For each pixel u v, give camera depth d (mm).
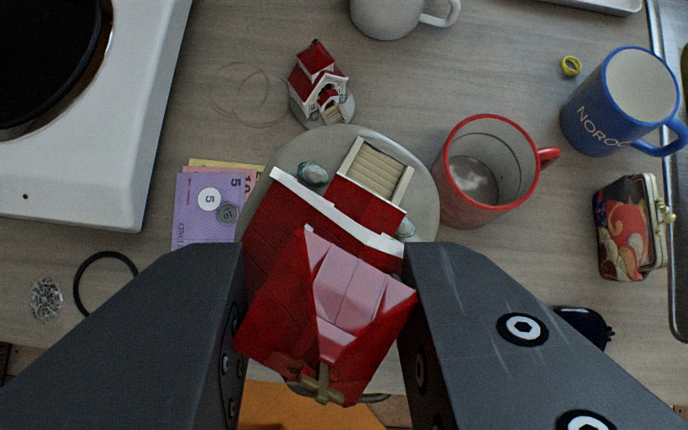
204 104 477
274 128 475
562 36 521
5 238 434
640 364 442
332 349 65
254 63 490
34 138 389
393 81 494
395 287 82
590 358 68
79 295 427
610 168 487
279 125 476
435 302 80
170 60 446
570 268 460
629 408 59
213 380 67
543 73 507
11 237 435
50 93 384
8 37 396
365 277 80
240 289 93
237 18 502
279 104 481
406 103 489
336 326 69
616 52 410
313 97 437
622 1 536
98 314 73
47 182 384
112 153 390
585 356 68
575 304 452
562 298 453
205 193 454
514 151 411
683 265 465
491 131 410
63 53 393
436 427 66
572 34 522
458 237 461
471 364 67
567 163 485
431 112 488
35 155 386
